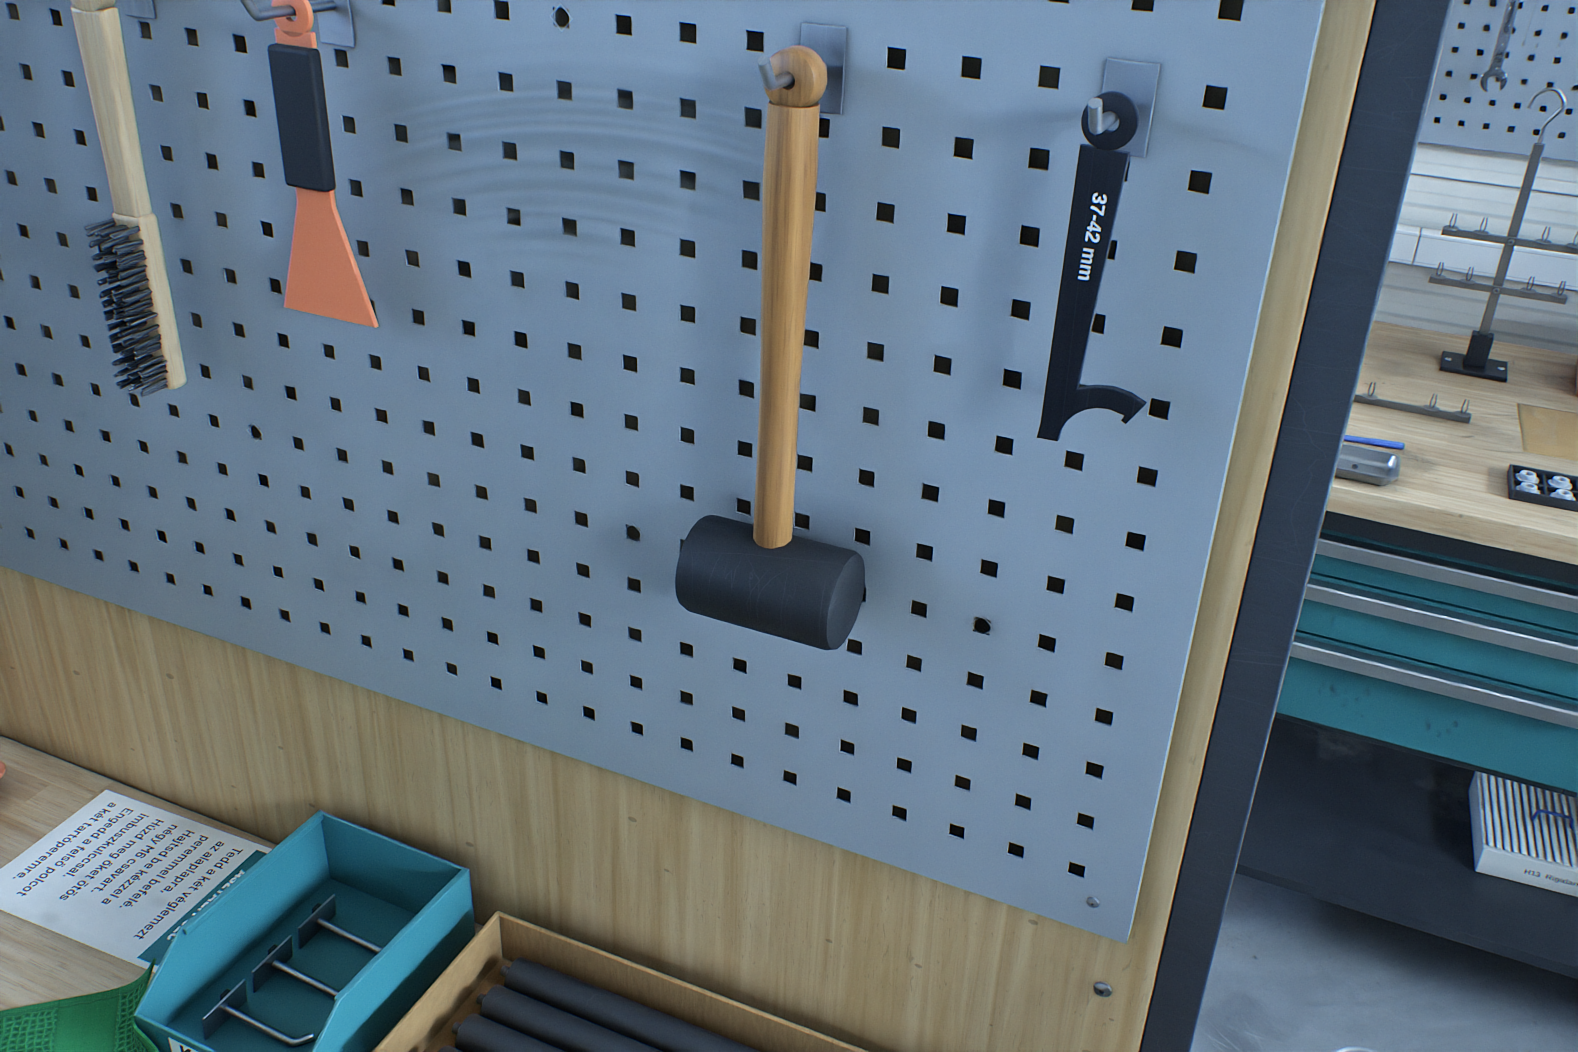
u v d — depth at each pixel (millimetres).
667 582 889
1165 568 740
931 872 900
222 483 1027
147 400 1023
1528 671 1965
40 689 1284
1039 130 669
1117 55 640
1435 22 598
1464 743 2050
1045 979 923
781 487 762
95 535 1119
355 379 927
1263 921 2441
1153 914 863
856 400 775
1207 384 688
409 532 967
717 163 748
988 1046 972
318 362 934
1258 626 752
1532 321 2458
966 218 703
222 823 1247
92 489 1095
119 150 870
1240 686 771
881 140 705
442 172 826
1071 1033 934
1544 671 1956
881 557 812
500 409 885
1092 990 910
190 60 869
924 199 708
